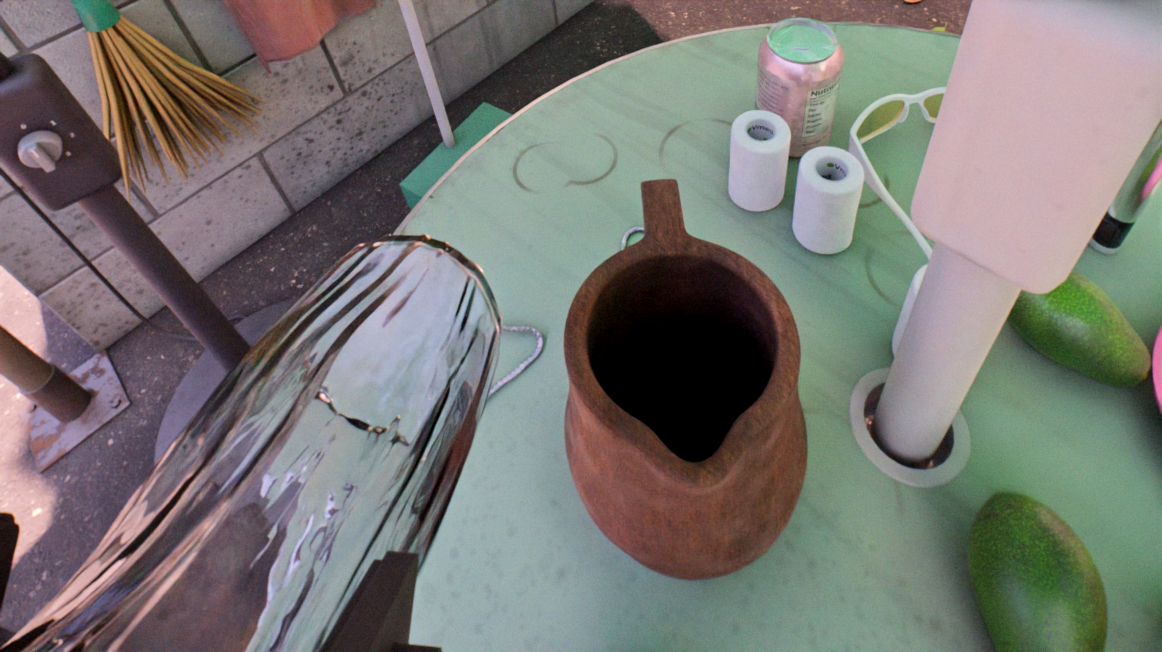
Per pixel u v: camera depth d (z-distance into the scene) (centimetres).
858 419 44.3
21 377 114.4
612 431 29.0
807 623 37.1
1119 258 50.8
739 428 28.4
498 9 176.0
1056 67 22.0
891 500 40.9
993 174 25.8
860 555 39.1
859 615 37.1
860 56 69.7
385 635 10.2
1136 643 35.2
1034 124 23.5
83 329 129.0
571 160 63.2
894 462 42.3
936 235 29.4
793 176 59.3
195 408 120.1
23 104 72.6
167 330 136.0
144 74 111.9
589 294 34.2
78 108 78.8
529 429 46.0
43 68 74.3
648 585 39.0
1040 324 43.5
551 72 182.1
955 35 70.6
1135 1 20.7
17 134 73.6
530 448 45.1
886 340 48.0
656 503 30.7
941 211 28.5
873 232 54.5
